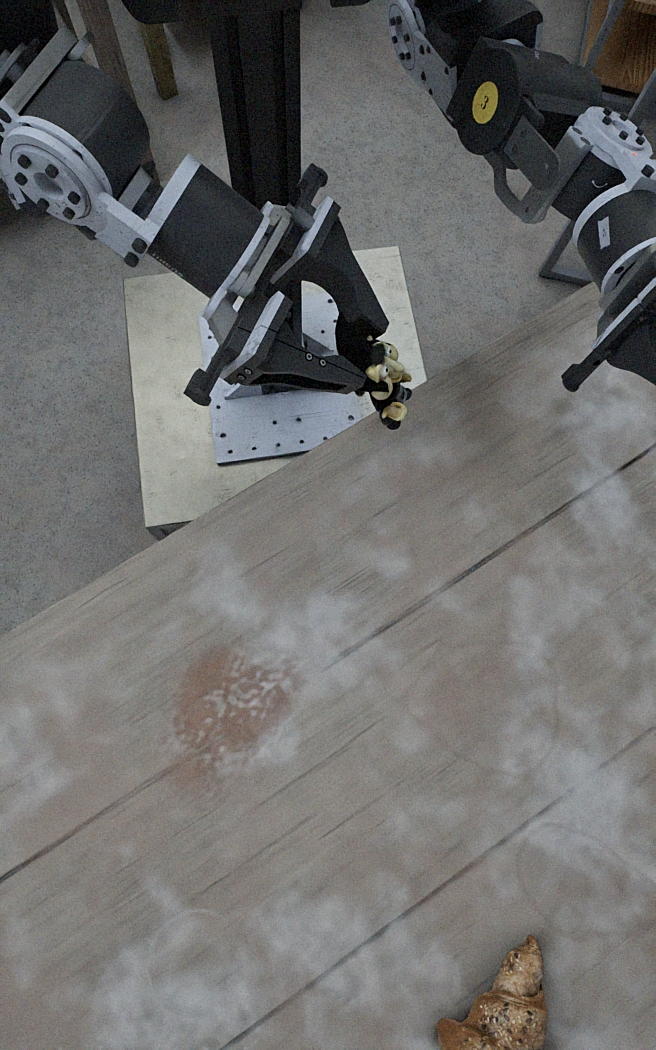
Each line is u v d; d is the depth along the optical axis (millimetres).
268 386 943
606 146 413
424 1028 454
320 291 1024
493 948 467
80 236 1569
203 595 521
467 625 522
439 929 469
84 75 311
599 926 473
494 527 542
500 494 549
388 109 1688
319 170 403
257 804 485
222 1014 452
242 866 475
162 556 527
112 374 1486
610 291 412
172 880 471
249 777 490
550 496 550
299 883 474
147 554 527
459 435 560
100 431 1453
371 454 553
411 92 1704
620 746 504
